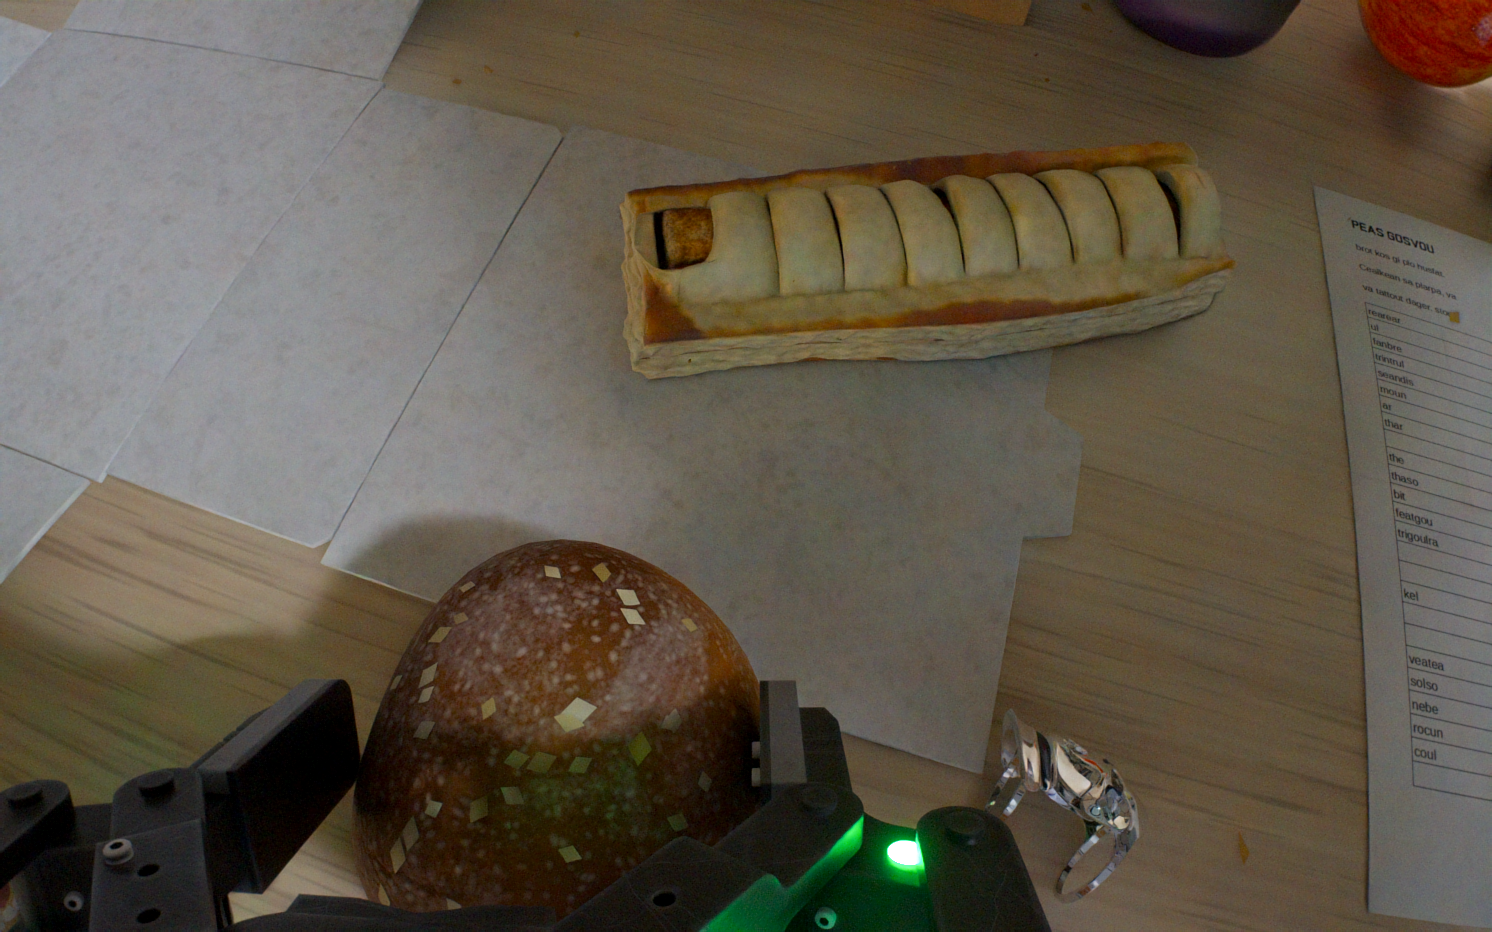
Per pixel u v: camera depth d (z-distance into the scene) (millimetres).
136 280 227
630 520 203
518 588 145
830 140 268
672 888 84
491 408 215
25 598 186
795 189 213
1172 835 178
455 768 129
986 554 204
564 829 127
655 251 209
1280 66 306
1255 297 250
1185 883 174
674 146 263
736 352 217
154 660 182
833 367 226
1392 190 279
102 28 279
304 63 271
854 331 213
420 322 225
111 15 280
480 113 263
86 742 173
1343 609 205
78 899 99
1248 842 178
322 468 204
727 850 98
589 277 235
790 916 92
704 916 80
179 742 175
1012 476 214
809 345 219
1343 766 187
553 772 130
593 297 232
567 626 140
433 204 245
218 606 189
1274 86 299
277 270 231
